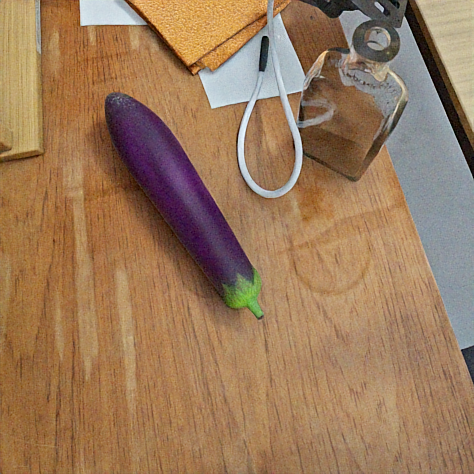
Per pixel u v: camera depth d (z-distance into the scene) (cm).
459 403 38.3
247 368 37.9
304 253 42.2
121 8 51.6
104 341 37.8
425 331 40.4
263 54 49.5
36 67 46.3
